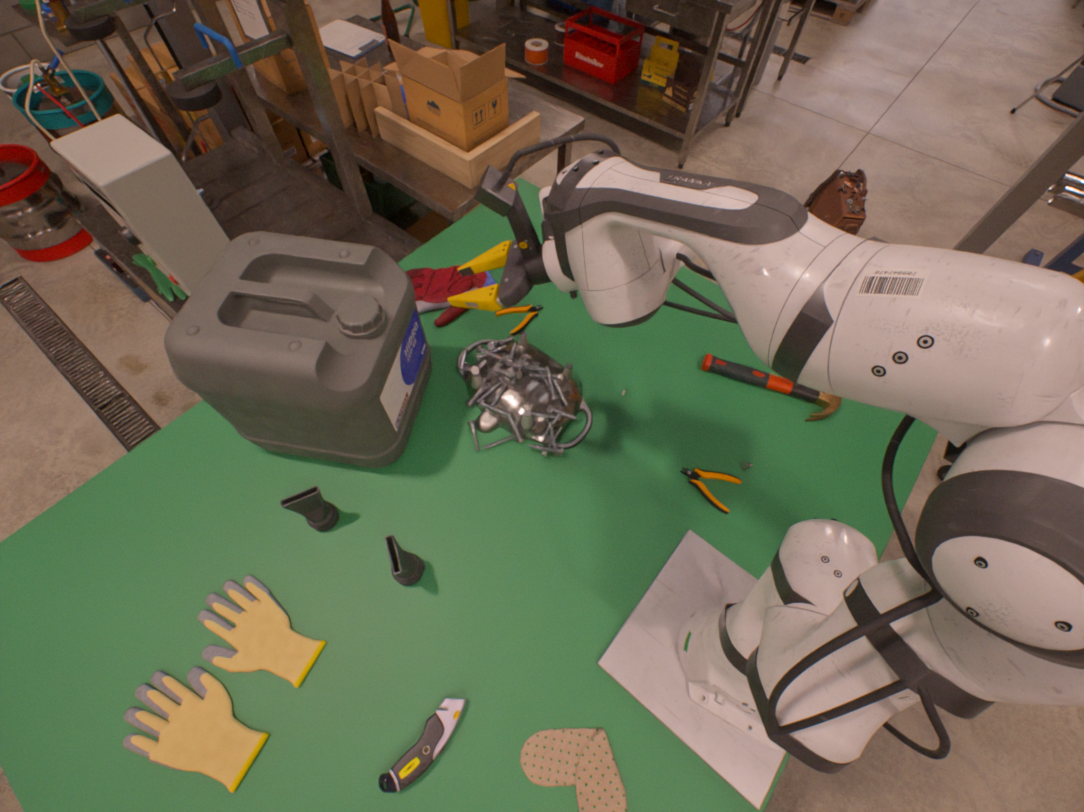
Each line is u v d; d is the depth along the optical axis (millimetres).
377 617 867
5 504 1832
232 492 983
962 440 318
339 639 848
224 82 1970
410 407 998
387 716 791
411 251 1652
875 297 301
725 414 1096
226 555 919
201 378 773
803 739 469
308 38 1259
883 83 3556
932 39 3932
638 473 1018
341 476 1004
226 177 1883
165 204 910
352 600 881
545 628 862
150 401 2073
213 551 922
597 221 454
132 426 2011
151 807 728
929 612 372
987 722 1523
